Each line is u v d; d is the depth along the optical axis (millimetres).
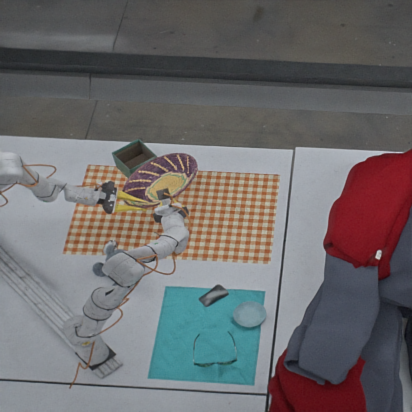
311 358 2827
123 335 3304
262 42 5413
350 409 2723
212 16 5546
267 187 3718
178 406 3140
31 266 3478
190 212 3637
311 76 2647
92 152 3822
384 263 3121
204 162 3795
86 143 3852
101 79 2692
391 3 5633
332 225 3234
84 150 3828
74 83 2700
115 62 2673
